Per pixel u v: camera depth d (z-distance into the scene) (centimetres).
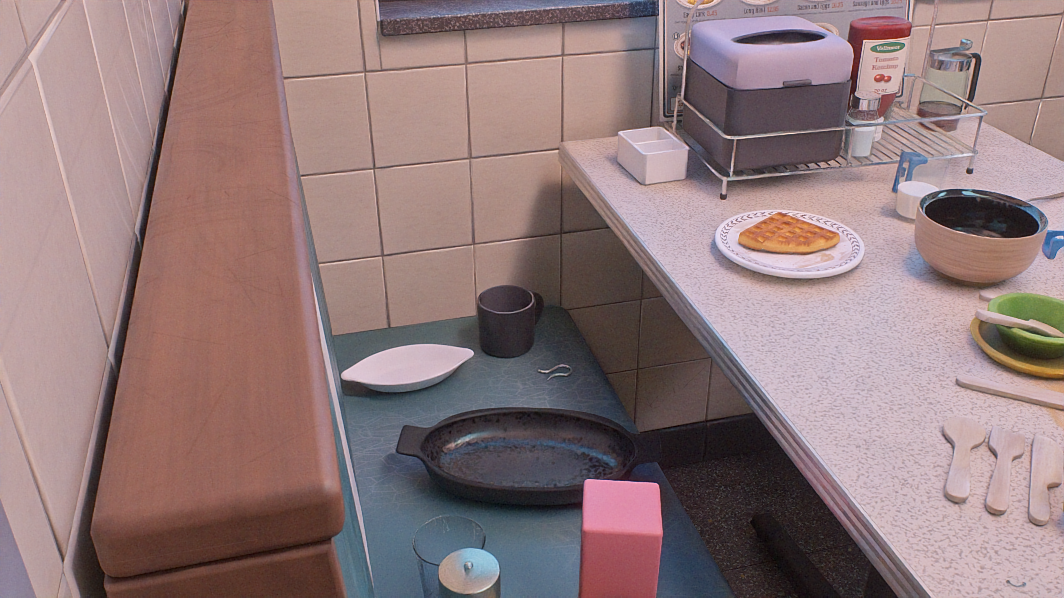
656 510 95.8
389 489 126.3
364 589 77.9
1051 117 183.0
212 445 40.0
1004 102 178.8
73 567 37.8
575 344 156.5
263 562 38.6
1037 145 185.4
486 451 130.6
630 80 157.3
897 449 86.7
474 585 88.1
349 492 87.4
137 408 42.3
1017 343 97.6
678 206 132.7
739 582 173.0
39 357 37.0
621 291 176.9
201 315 49.2
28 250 37.5
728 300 110.2
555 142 159.2
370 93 147.4
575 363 151.6
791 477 197.6
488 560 90.8
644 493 98.0
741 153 131.6
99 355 47.3
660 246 122.2
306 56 142.3
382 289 164.1
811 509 189.3
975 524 78.4
